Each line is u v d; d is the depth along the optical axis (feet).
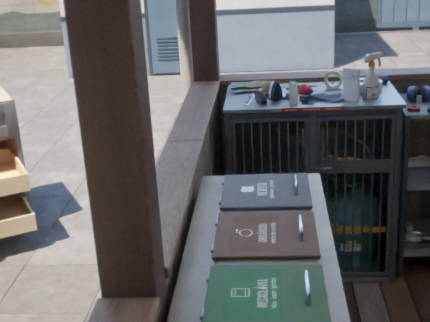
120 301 5.279
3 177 13.517
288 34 26.964
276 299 5.582
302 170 12.566
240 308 5.483
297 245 6.469
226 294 5.697
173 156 8.441
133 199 5.035
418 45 30.976
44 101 24.797
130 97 4.754
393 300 11.006
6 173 13.729
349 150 12.359
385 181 11.896
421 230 12.315
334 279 5.925
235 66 27.585
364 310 10.774
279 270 6.032
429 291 11.203
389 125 11.359
